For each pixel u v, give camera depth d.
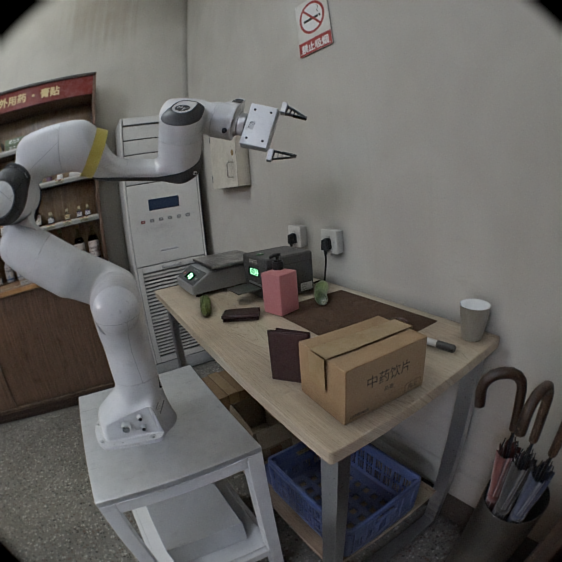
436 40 0.676
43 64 1.544
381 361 0.551
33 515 0.972
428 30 0.679
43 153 0.495
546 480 0.473
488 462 0.846
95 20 1.632
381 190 1.026
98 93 1.873
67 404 1.867
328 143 1.168
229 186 1.762
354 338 0.612
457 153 0.764
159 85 2.103
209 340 0.921
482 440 0.864
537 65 0.480
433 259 0.925
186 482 0.615
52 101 1.526
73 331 1.825
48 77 1.609
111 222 2.188
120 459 0.643
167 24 1.957
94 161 0.571
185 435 0.738
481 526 0.601
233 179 1.705
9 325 1.569
